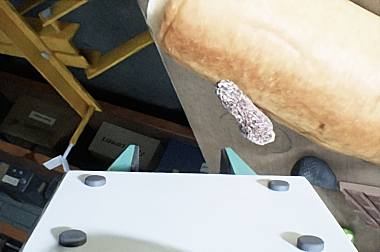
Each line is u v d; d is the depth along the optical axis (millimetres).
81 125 1521
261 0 275
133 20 2052
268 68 286
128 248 125
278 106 308
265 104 312
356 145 305
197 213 146
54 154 2713
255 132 319
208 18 278
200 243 129
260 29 277
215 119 497
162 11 291
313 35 278
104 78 2617
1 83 2846
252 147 516
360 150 310
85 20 2205
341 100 286
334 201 545
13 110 2808
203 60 299
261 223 141
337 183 506
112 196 156
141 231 134
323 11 282
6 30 1276
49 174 2607
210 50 290
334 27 281
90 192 158
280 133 467
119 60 1413
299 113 305
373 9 296
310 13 280
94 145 2639
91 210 146
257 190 165
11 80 2773
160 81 2396
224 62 294
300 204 155
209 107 481
